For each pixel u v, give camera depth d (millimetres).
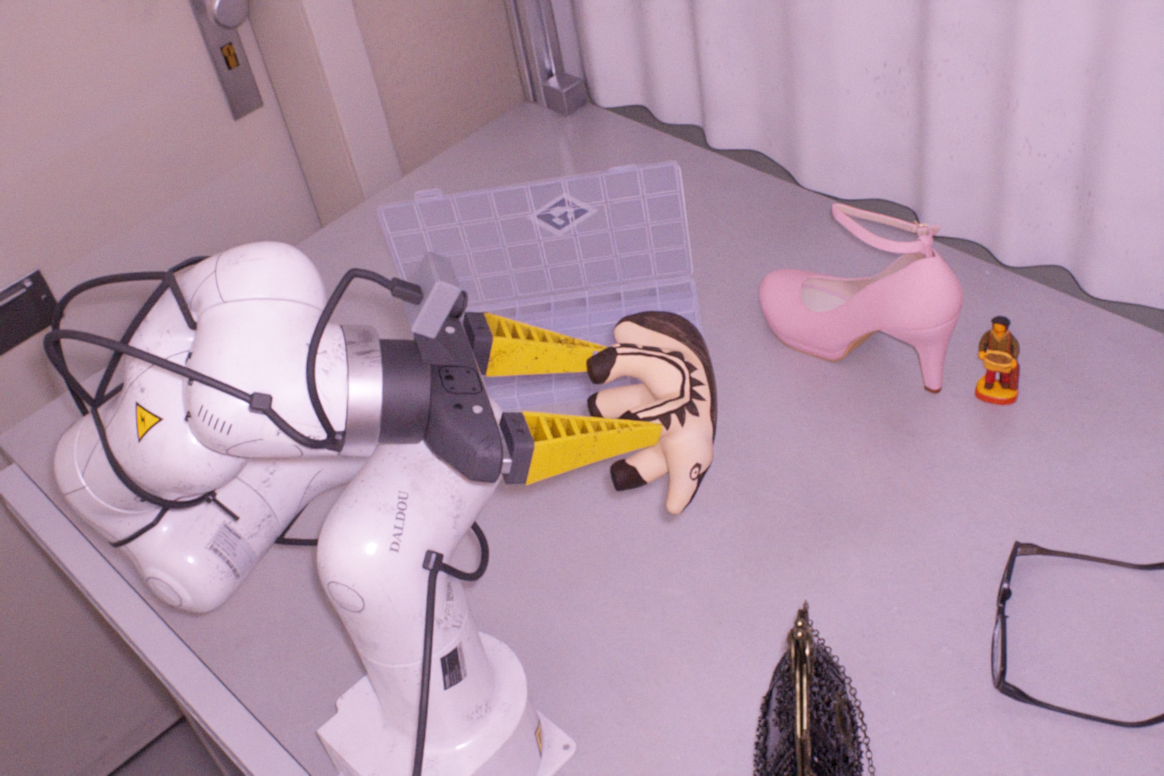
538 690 1002
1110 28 1068
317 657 1059
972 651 967
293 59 1620
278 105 1740
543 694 999
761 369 1232
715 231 1405
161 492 808
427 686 755
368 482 794
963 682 949
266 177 1774
